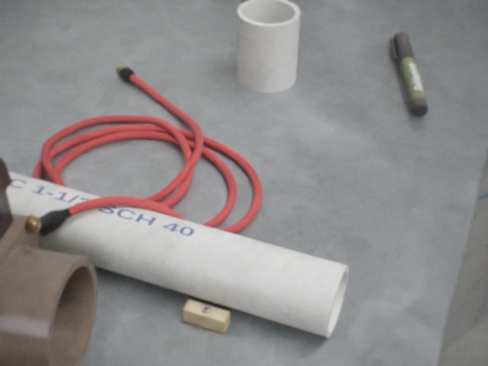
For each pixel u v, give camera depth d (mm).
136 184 628
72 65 772
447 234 585
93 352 495
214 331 510
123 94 732
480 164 653
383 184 631
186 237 512
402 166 650
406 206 610
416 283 545
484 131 691
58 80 750
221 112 710
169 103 708
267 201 613
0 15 853
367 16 861
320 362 491
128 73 741
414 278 549
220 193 620
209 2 883
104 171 640
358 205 610
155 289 538
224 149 656
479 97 734
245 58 723
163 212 543
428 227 591
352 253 568
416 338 507
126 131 678
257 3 733
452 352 1632
